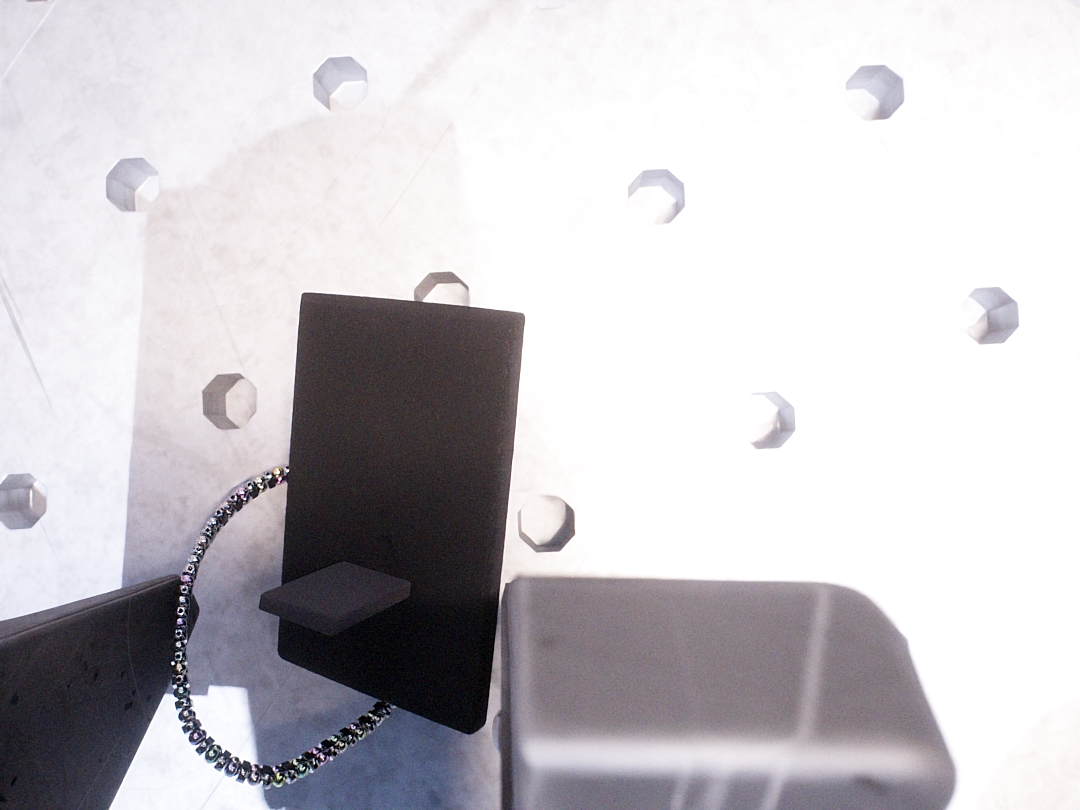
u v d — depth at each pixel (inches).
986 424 6.27
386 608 5.72
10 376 6.65
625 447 6.39
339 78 7.01
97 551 6.56
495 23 6.59
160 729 6.47
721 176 6.45
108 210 6.68
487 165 6.55
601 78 6.53
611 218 6.48
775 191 6.43
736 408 6.37
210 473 6.54
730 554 6.32
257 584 6.48
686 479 6.36
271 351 6.56
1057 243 6.31
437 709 5.54
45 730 4.31
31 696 4.18
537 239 6.50
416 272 6.53
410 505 5.56
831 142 6.42
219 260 6.61
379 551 5.73
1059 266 6.30
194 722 5.27
